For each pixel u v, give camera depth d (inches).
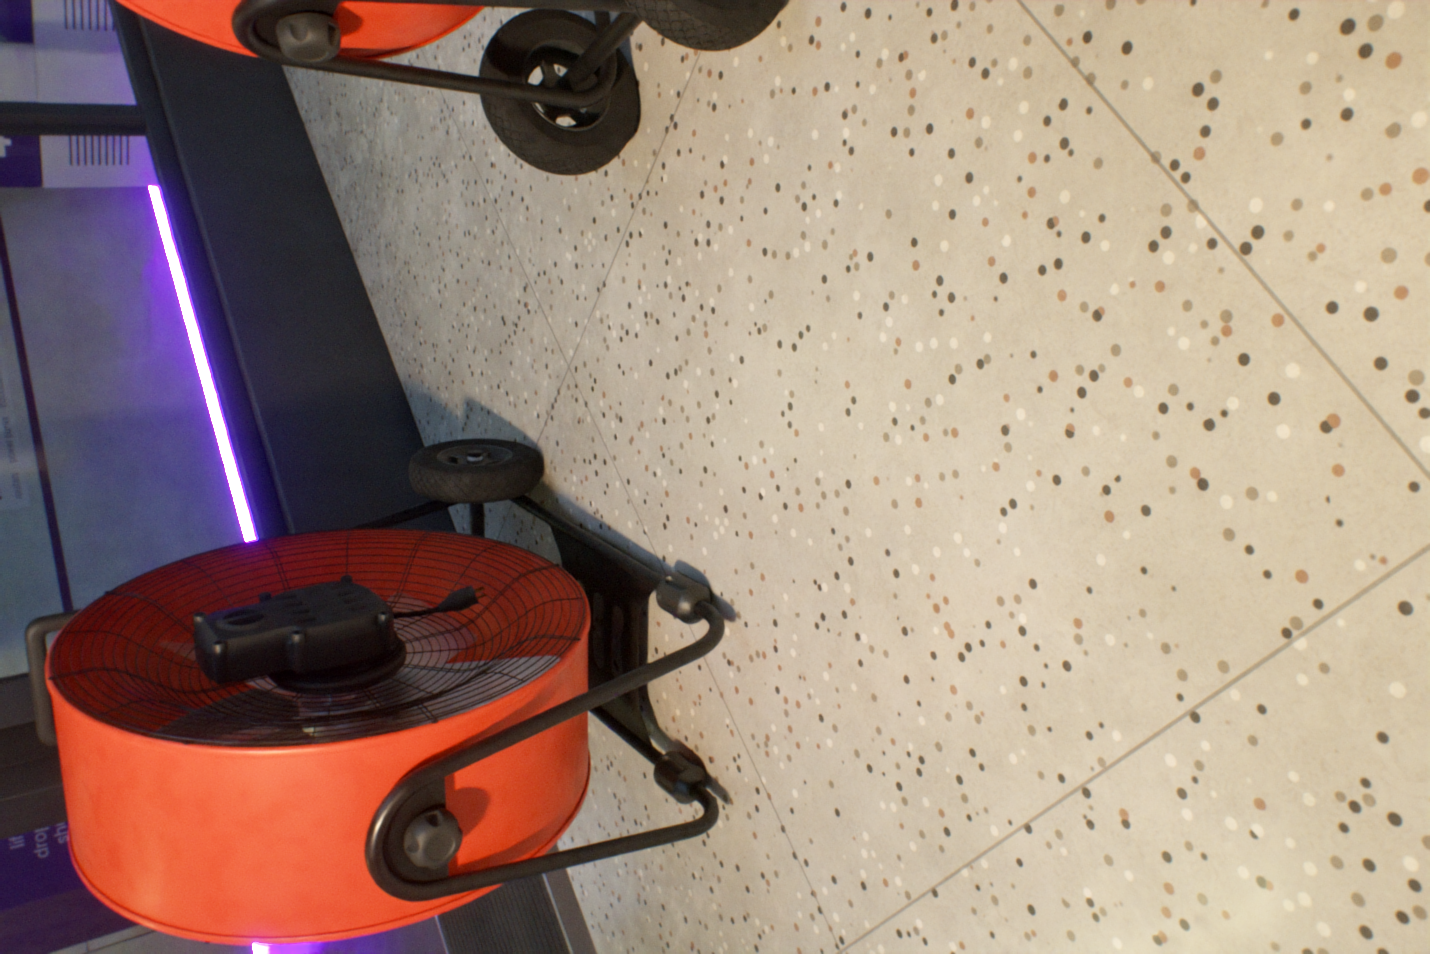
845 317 48.43
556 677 54.25
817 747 53.94
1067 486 39.69
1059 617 40.71
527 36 56.86
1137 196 35.98
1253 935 35.77
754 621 57.09
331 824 47.93
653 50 58.38
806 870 55.97
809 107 48.70
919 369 45.09
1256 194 32.74
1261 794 34.94
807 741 54.56
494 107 55.90
